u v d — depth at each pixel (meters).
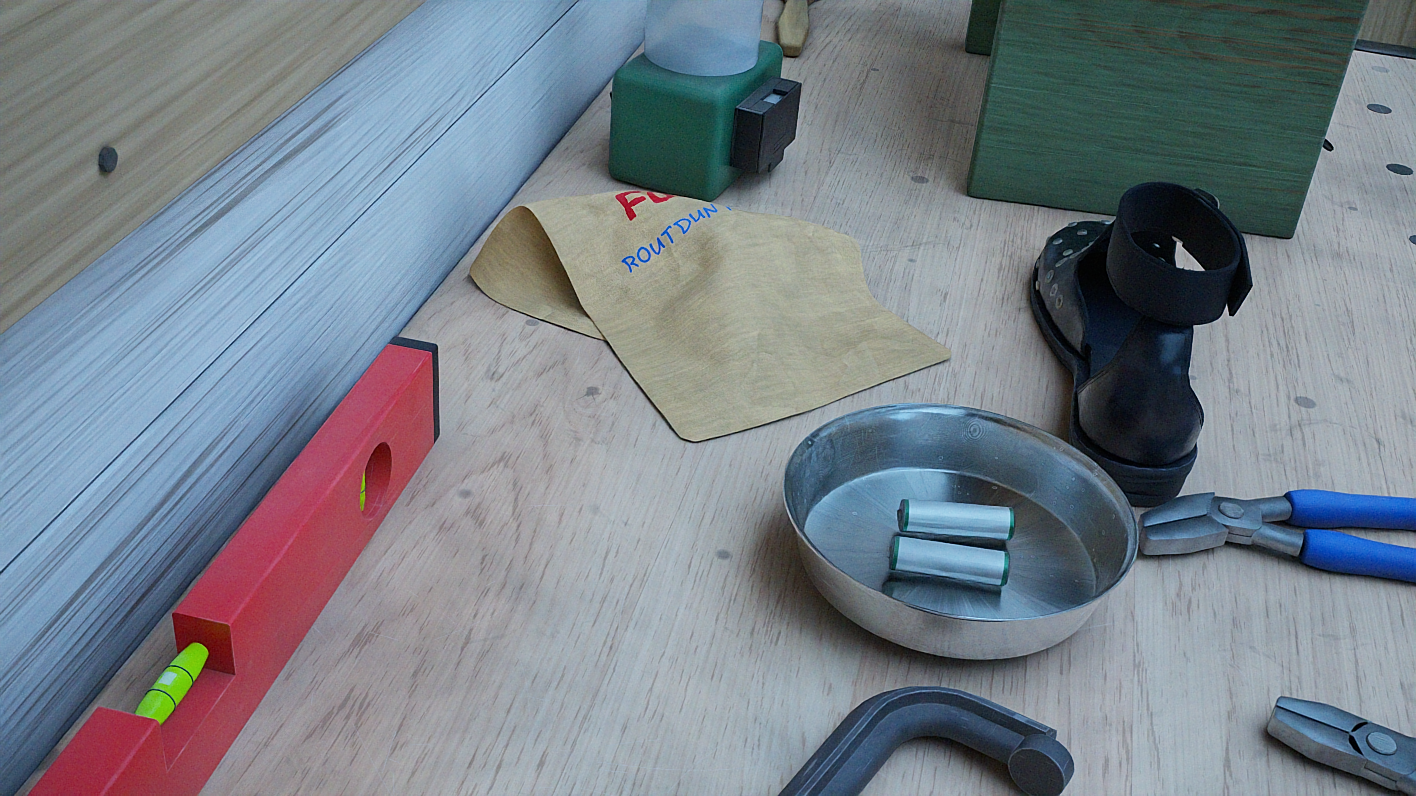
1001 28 0.942
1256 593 0.684
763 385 0.775
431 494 0.694
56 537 0.535
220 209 0.603
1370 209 1.042
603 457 0.729
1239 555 0.706
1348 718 0.602
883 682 0.617
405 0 0.683
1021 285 0.909
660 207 0.843
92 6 0.457
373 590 0.637
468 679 0.599
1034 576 0.662
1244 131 0.956
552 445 0.734
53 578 0.539
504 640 0.619
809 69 1.173
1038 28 0.939
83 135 0.466
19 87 0.431
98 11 0.461
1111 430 0.711
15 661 0.526
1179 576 0.690
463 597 0.638
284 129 0.643
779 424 0.765
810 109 1.107
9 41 0.423
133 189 0.499
